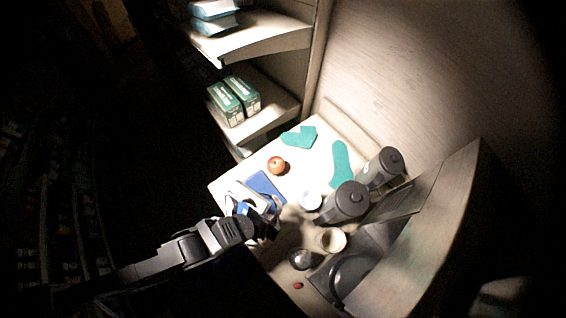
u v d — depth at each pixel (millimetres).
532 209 129
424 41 261
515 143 176
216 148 1735
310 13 418
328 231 491
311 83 672
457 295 94
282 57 680
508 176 156
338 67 550
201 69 751
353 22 382
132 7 1669
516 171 188
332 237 514
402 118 452
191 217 1416
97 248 800
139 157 1681
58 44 1177
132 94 2220
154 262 240
